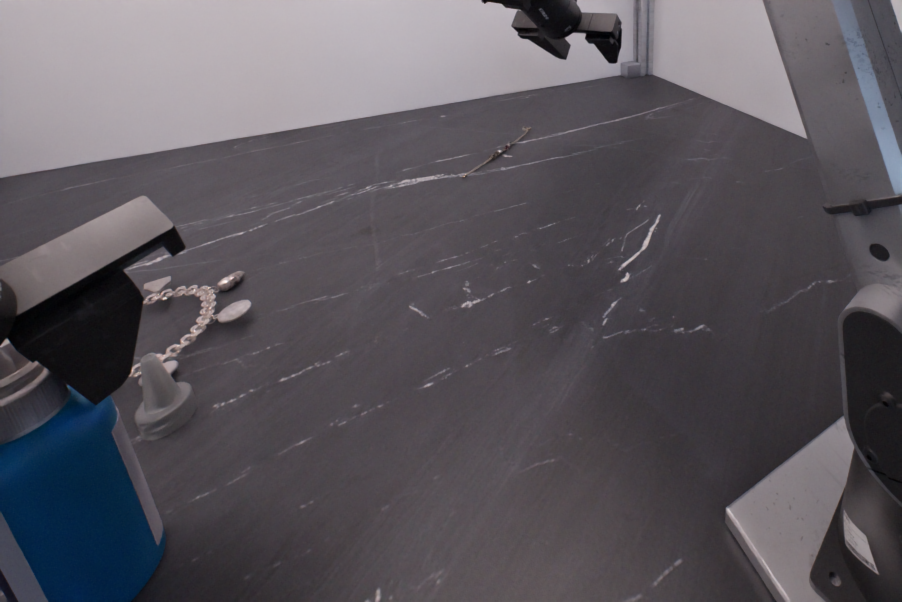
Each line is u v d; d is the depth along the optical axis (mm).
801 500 265
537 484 285
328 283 458
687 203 593
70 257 186
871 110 187
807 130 212
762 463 295
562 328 401
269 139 809
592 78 1148
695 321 407
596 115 906
